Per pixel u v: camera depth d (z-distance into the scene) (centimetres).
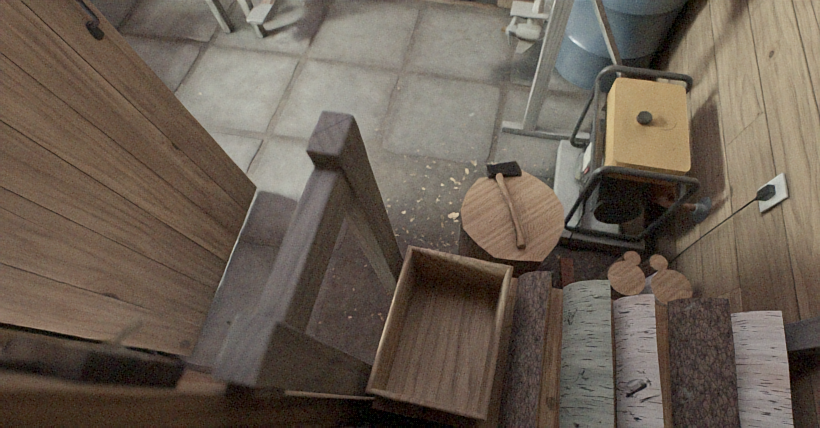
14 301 83.9
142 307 118.3
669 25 166.3
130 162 107.3
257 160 178.0
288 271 37.6
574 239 155.5
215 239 146.8
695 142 142.3
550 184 173.4
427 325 82.4
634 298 79.9
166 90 116.2
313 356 43.4
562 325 83.8
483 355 80.0
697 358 74.7
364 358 143.2
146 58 202.6
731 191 116.0
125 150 105.4
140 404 23.8
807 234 86.1
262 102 191.3
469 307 84.0
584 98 193.3
